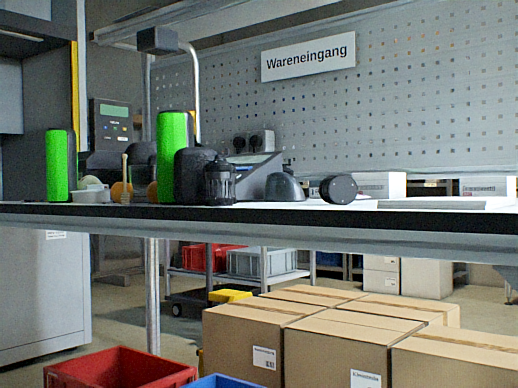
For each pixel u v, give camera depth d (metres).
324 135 1.591
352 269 5.195
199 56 1.920
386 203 0.760
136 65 5.818
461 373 1.494
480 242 0.678
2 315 2.717
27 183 3.458
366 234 0.780
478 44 1.303
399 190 1.302
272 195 1.184
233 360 2.046
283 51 1.657
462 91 1.330
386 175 1.268
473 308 4.008
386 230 0.728
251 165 1.269
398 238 0.749
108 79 5.539
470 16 1.313
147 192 1.158
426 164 1.394
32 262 2.840
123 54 5.684
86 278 3.094
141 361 1.834
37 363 2.876
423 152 5.217
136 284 5.214
